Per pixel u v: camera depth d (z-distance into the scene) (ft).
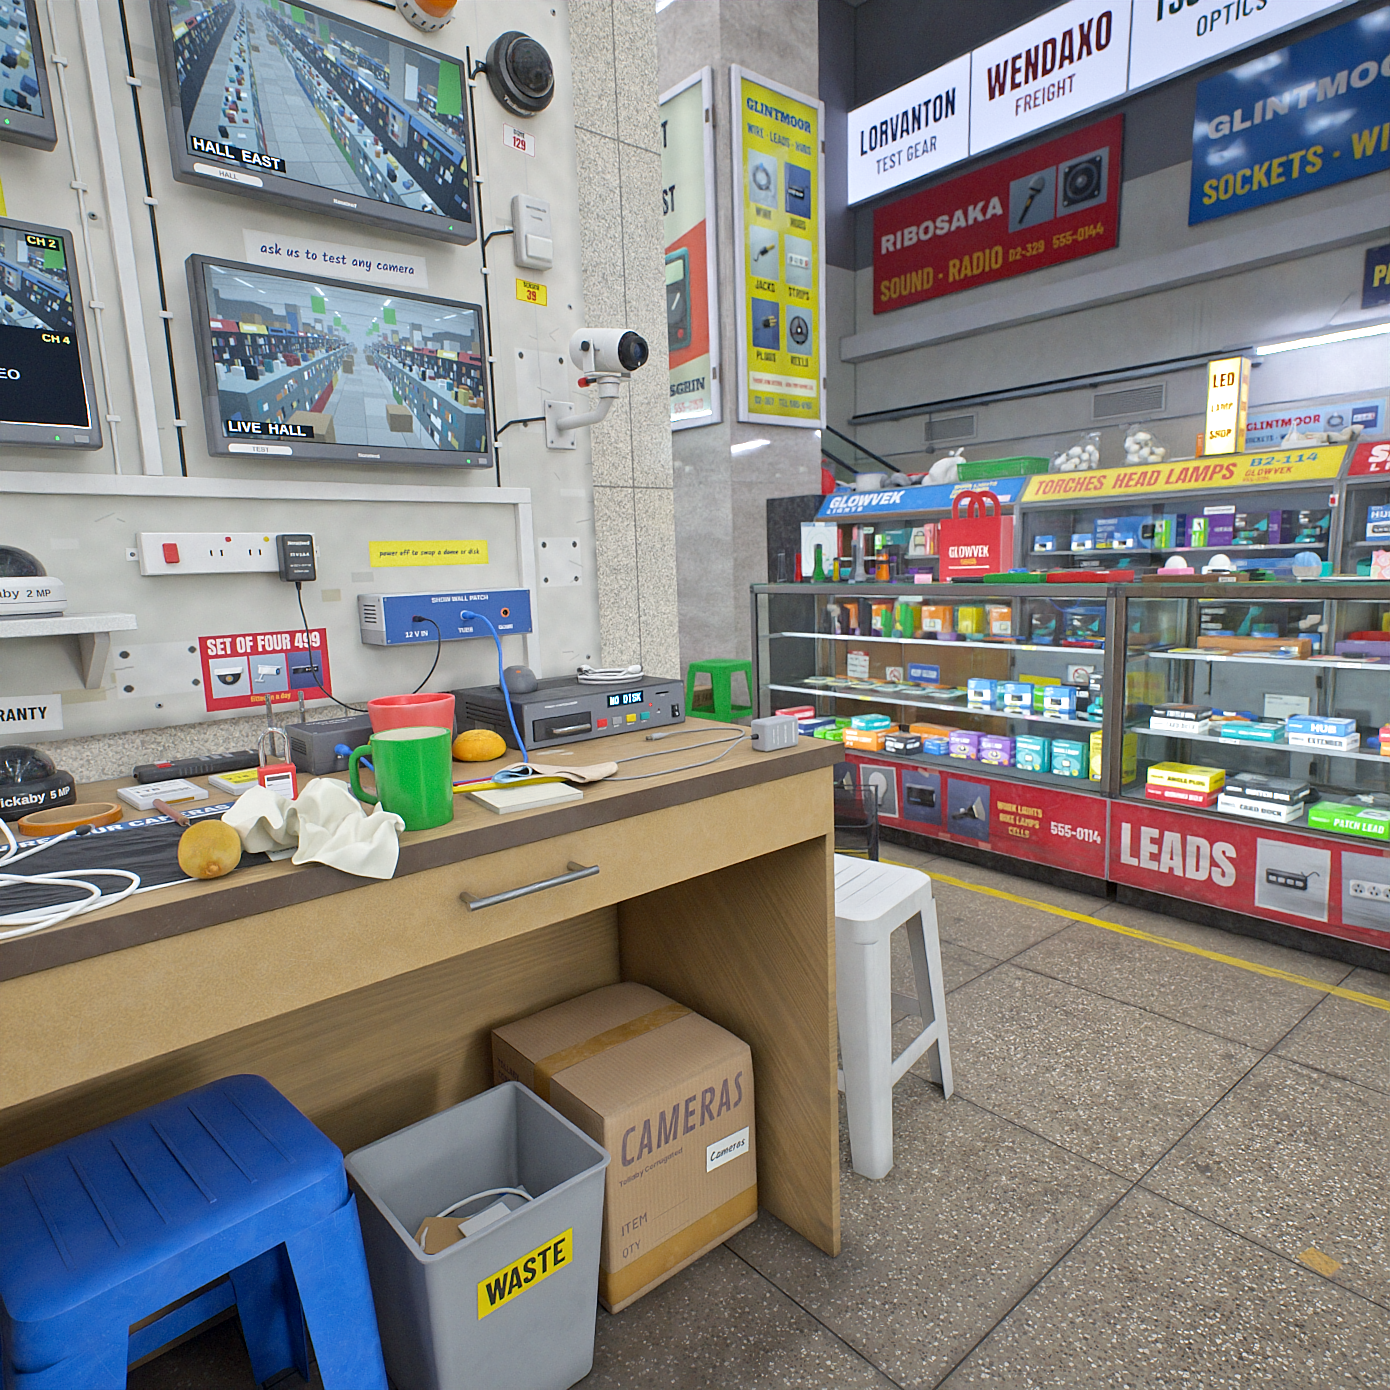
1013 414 41.004
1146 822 8.807
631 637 5.908
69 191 3.814
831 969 4.516
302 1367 4.165
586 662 5.627
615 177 5.533
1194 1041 6.657
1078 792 9.279
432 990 5.042
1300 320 32.785
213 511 4.235
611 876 3.516
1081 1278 4.573
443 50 4.746
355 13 4.462
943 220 42.231
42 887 2.680
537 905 3.310
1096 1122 5.761
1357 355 31.717
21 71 3.514
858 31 44.745
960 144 40.934
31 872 2.819
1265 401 33.818
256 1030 4.464
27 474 3.754
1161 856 8.743
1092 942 8.309
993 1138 5.626
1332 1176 5.269
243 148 3.992
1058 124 37.674
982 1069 6.354
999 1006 7.204
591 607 5.616
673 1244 4.615
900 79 43.344
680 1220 4.640
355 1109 4.823
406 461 4.558
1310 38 31.625
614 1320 4.396
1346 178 31.268
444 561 4.972
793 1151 4.852
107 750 4.105
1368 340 31.460
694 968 5.301
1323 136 31.610
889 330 43.943
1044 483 14.610
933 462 44.310
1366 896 7.579
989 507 15.088
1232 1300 4.441
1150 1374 4.066
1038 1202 5.086
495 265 5.020
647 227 5.713
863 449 42.071
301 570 4.306
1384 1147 5.510
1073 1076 6.251
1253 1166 5.352
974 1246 4.783
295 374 4.193
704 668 17.545
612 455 5.689
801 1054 4.717
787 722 4.218
